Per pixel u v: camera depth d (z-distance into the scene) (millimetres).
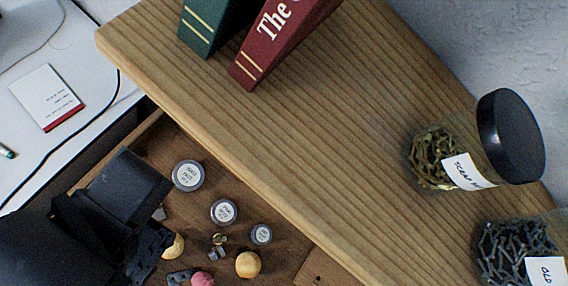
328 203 218
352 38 281
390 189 246
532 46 268
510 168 180
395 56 300
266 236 611
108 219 208
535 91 295
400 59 302
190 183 581
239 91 215
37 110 654
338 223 217
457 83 335
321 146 230
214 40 189
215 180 629
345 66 266
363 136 250
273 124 219
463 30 299
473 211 283
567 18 234
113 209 211
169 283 533
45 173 633
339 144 238
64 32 735
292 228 668
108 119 724
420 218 251
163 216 558
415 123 283
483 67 314
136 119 1015
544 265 203
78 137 683
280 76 233
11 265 139
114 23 192
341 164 233
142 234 320
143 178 221
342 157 235
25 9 707
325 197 219
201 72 207
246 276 559
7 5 690
